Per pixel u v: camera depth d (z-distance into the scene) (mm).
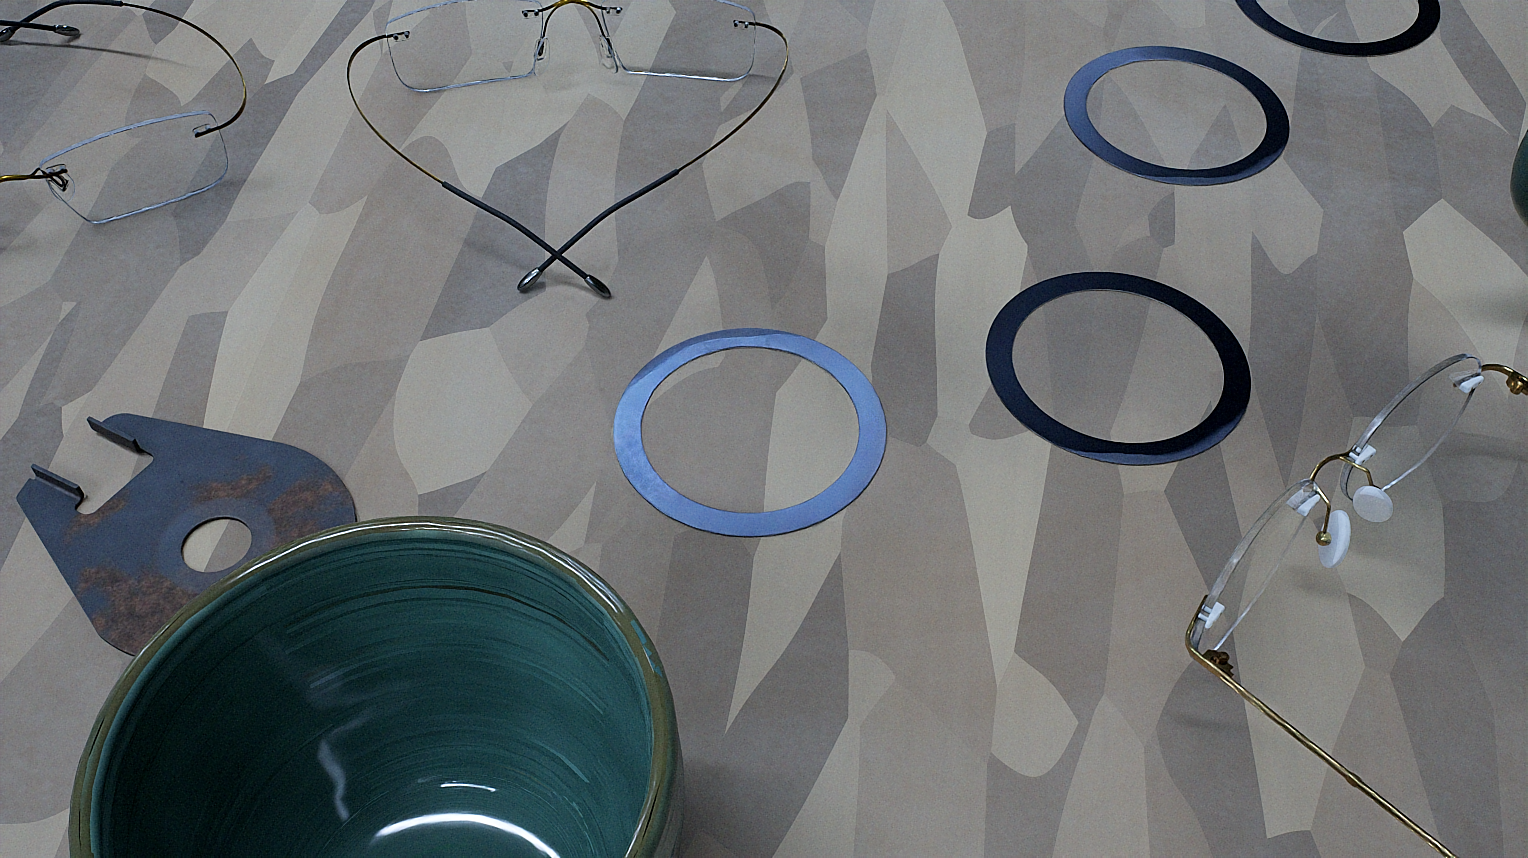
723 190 463
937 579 367
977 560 371
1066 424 401
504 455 392
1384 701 346
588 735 299
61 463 390
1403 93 498
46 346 417
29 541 373
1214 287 436
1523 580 368
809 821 325
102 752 245
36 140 477
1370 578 368
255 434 397
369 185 464
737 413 403
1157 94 497
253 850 291
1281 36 518
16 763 333
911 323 425
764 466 391
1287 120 487
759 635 356
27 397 405
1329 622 360
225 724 281
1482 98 496
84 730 338
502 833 312
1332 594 365
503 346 418
